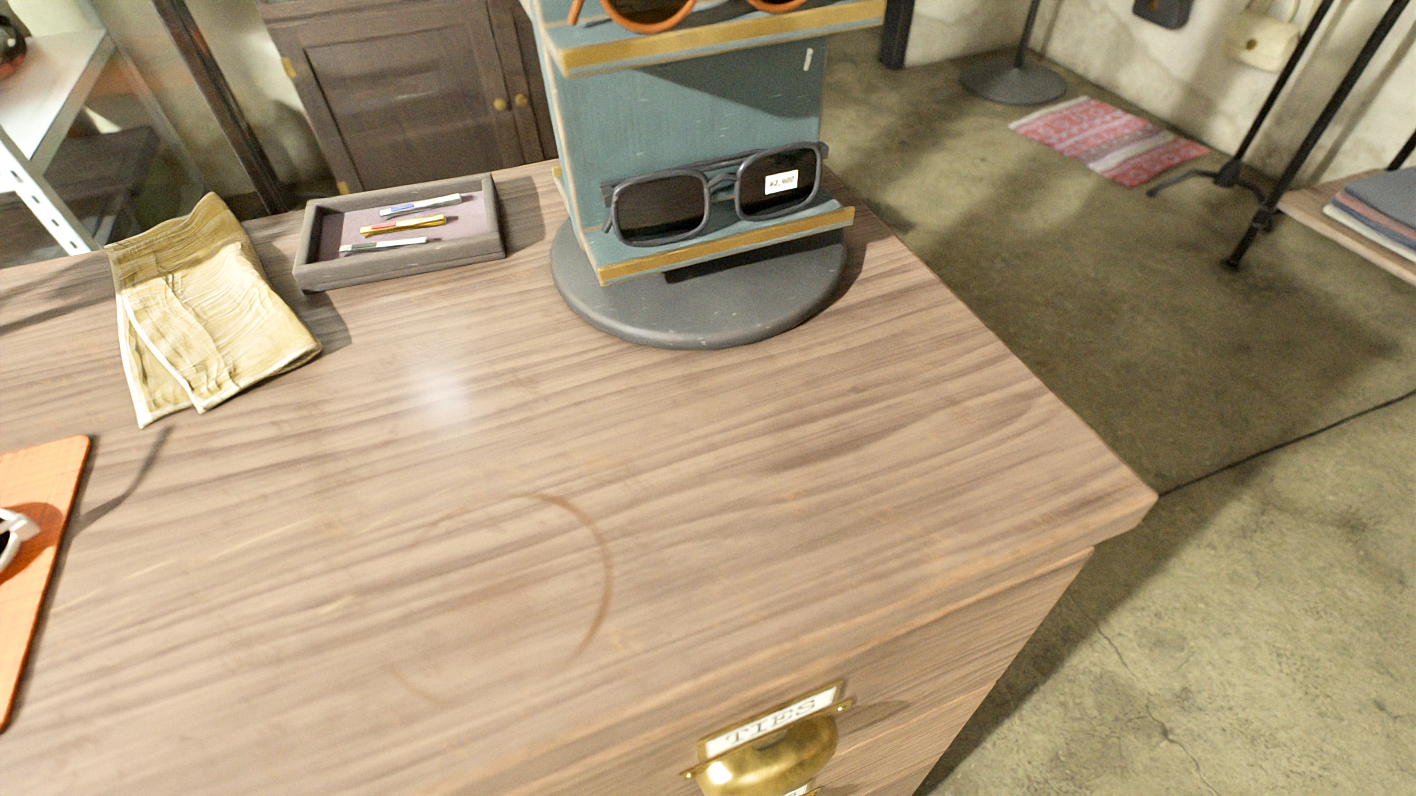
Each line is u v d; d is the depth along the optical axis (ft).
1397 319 5.643
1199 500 4.471
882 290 1.446
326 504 1.096
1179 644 3.825
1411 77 5.929
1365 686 3.656
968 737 3.513
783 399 1.237
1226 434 4.843
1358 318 5.659
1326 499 4.461
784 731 1.202
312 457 1.162
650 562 1.017
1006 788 3.352
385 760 0.838
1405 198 5.341
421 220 1.574
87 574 1.018
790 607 0.966
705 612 0.962
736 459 1.146
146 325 1.385
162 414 1.222
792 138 1.388
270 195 1.765
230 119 1.620
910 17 8.756
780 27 1.052
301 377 1.294
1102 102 8.444
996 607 1.186
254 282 1.427
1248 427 4.884
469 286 1.476
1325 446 4.758
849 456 1.146
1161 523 4.357
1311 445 4.765
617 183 1.247
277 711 0.880
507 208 1.686
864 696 1.261
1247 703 3.606
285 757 0.842
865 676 1.175
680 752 1.079
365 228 1.555
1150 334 5.564
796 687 1.074
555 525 1.063
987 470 1.123
